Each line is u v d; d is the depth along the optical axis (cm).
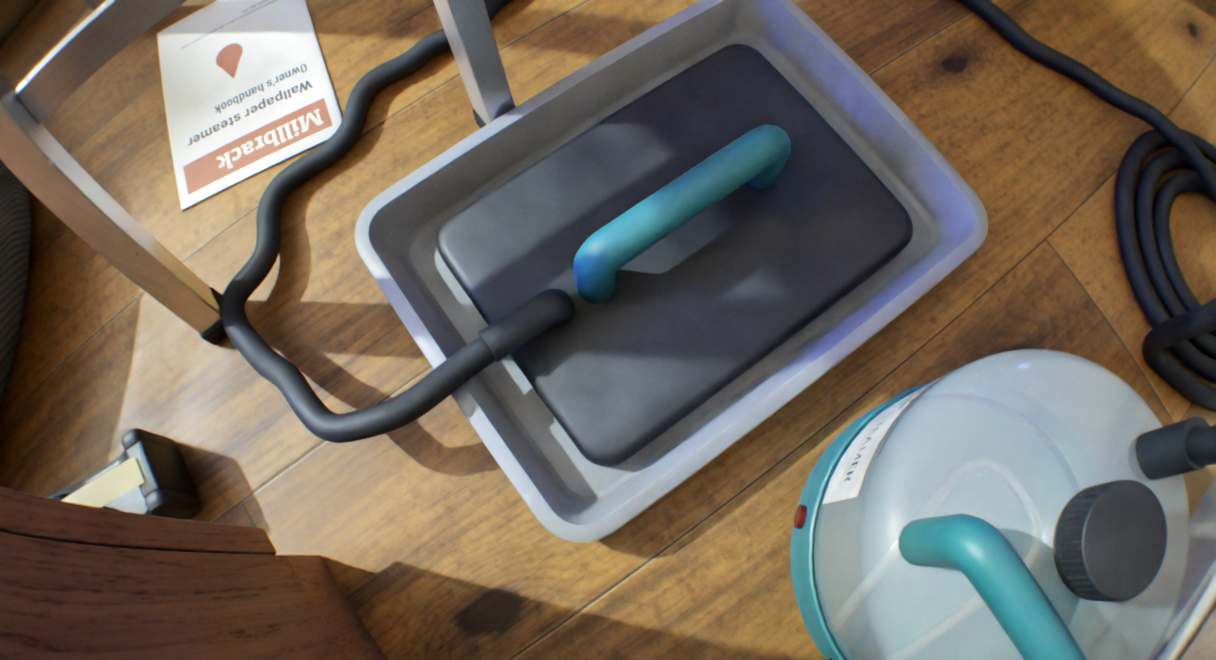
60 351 50.8
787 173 50.7
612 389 46.8
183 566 29.0
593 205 50.1
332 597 43.8
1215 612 34.6
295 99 55.9
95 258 52.9
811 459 48.3
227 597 31.1
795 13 53.0
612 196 50.3
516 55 56.8
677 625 45.7
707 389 46.9
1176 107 56.2
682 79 52.8
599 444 45.9
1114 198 52.7
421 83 56.2
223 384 50.0
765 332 47.7
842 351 46.1
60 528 21.7
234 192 54.0
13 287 47.1
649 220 43.6
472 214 50.1
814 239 49.4
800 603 45.0
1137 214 51.7
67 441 48.9
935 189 50.7
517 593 46.3
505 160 52.6
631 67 53.1
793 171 50.7
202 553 31.6
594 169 50.9
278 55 57.1
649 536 47.2
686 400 46.6
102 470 45.1
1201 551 40.5
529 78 56.2
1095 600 28.1
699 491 47.9
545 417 48.8
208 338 49.2
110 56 31.3
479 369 45.0
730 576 46.4
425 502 47.8
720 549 46.9
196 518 47.5
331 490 48.1
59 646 17.1
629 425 46.2
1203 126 55.8
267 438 49.0
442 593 46.3
